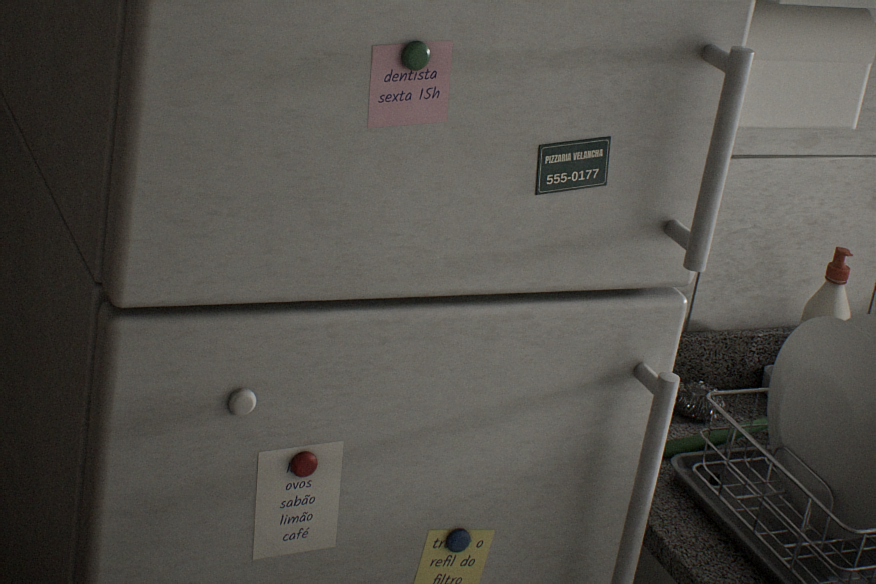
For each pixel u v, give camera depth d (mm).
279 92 1437
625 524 1714
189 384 1512
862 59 2026
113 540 1544
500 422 1664
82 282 1555
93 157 1512
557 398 1680
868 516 1819
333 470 1608
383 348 1577
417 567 1694
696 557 1871
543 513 1731
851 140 2228
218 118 1425
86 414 1559
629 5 1537
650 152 1609
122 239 1436
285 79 1435
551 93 1541
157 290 1464
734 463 2071
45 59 1708
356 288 1541
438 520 1681
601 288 1651
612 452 1735
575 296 1657
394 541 1670
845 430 1828
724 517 1914
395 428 1618
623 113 1580
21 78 1827
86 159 1538
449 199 1543
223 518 1581
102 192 1484
